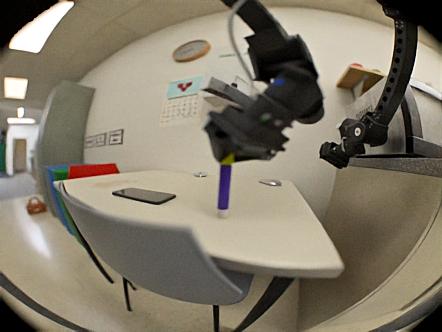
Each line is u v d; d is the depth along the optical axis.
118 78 1.000
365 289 0.140
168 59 0.791
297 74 0.104
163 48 0.792
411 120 0.136
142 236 0.103
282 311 0.368
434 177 0.088
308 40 0.462
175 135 0.846
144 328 0.205
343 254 0.339
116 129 1.035
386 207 0.223
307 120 0.178
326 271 0.094
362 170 0.369
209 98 0.616
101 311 0.220
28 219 0.673
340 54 0.427
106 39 0.672
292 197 0.366
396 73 0.078
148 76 0.868
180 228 0.100
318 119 0.180
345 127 0.289
